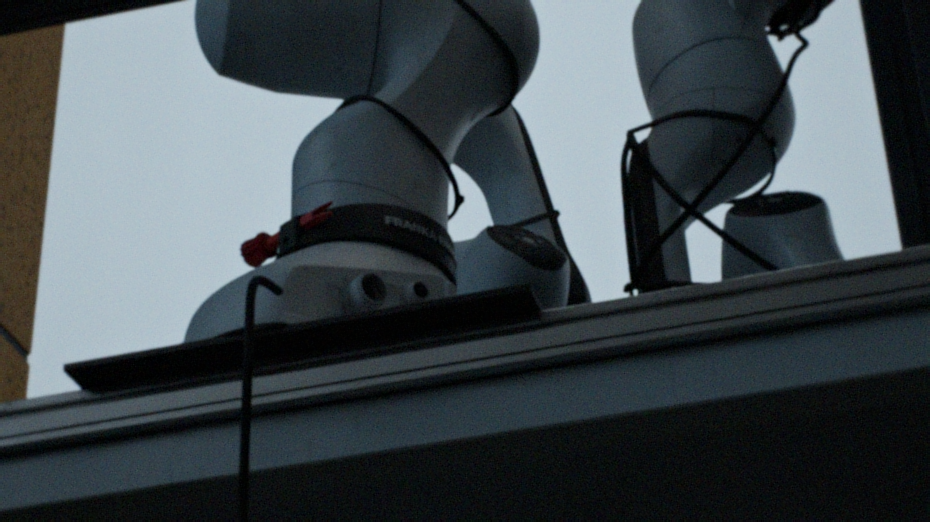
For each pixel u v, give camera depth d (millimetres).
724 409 1054
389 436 1094
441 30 1365
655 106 1481
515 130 1689
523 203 1669
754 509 1260
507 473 1205
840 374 1031
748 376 1047
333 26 1364
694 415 1059
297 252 1230
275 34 1360
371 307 1186
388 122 1312
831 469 1210
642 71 1514
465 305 1103
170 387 1163
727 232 1395
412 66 1345
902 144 2620
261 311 1159
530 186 1673
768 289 1076
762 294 1057
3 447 1158
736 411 1056
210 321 1186
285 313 1131
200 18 1381
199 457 1125
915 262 1058
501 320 1113
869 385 1034
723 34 1474
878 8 2744
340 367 1114
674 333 1062
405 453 1092
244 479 1013
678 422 1066
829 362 1037
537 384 1083
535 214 1663
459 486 1219
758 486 1230
